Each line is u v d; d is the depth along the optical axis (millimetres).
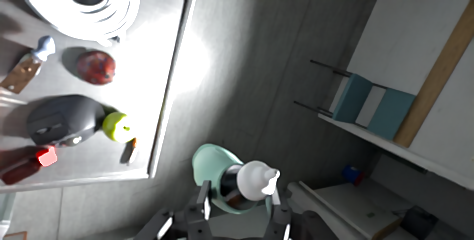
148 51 514
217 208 2253
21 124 436
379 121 2020
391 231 2721
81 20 381
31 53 379
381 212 2926
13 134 435
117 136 484
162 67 547
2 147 434
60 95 452
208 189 189
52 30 407
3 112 414
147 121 580
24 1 374
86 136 479
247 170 178
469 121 1684
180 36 535
